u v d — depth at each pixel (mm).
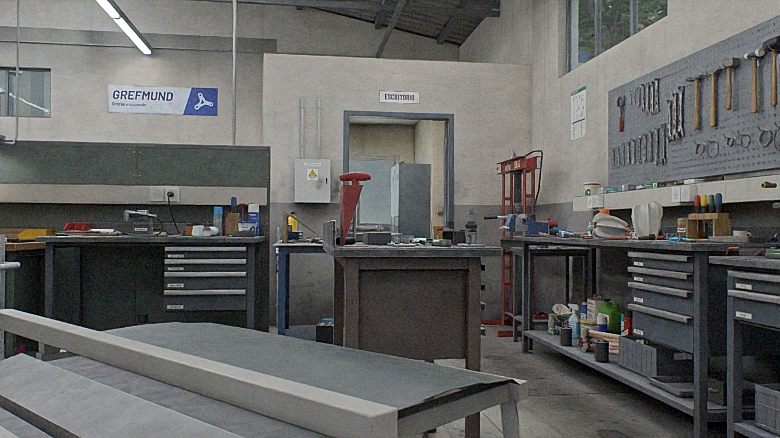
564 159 5762
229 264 3698
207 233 3659
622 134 4681
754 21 3349
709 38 3719
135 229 3777
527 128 6593
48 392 1126
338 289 2640
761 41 3268
